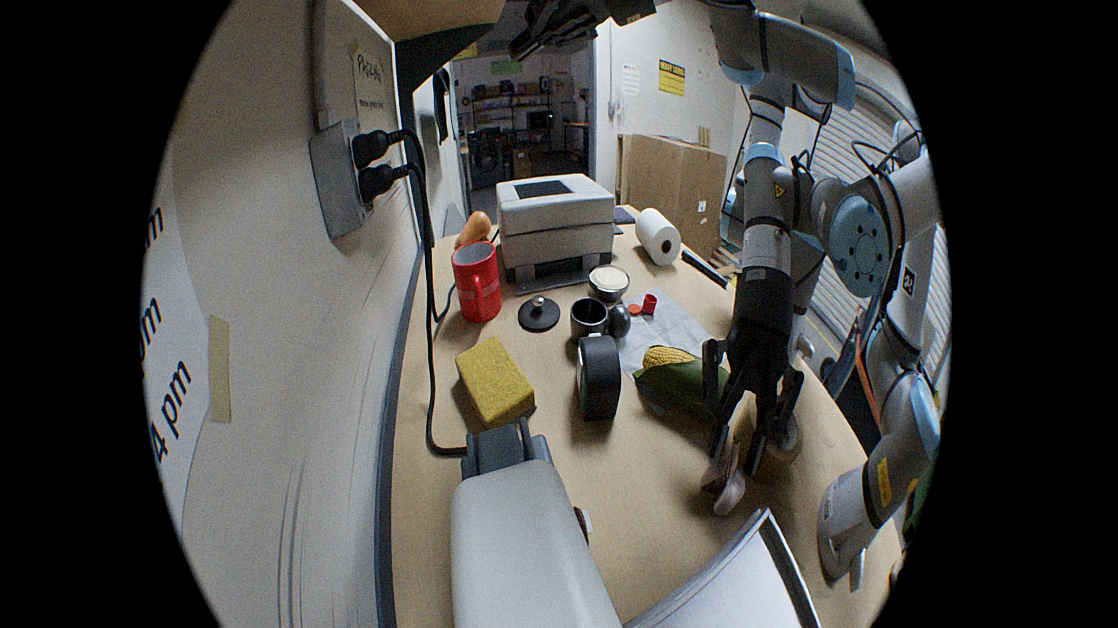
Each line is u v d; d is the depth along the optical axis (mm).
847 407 682
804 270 263
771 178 185
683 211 1813
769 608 81
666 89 2094
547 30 195
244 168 69
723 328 410
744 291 207
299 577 71
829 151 1164
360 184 213
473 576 80
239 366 74
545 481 122
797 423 205
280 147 111
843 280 92
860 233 68
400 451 280
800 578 78
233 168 57
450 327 446
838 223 87
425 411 324
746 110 2172
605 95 2023
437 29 406
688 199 1773
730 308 450
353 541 154
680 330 411
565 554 87
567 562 84
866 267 70
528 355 393
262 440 84
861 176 818
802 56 81
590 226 506
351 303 263
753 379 200
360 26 218
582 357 293
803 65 86
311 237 179
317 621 64
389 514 218
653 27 1703
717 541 186
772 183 185
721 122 2428
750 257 208
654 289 500
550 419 315
